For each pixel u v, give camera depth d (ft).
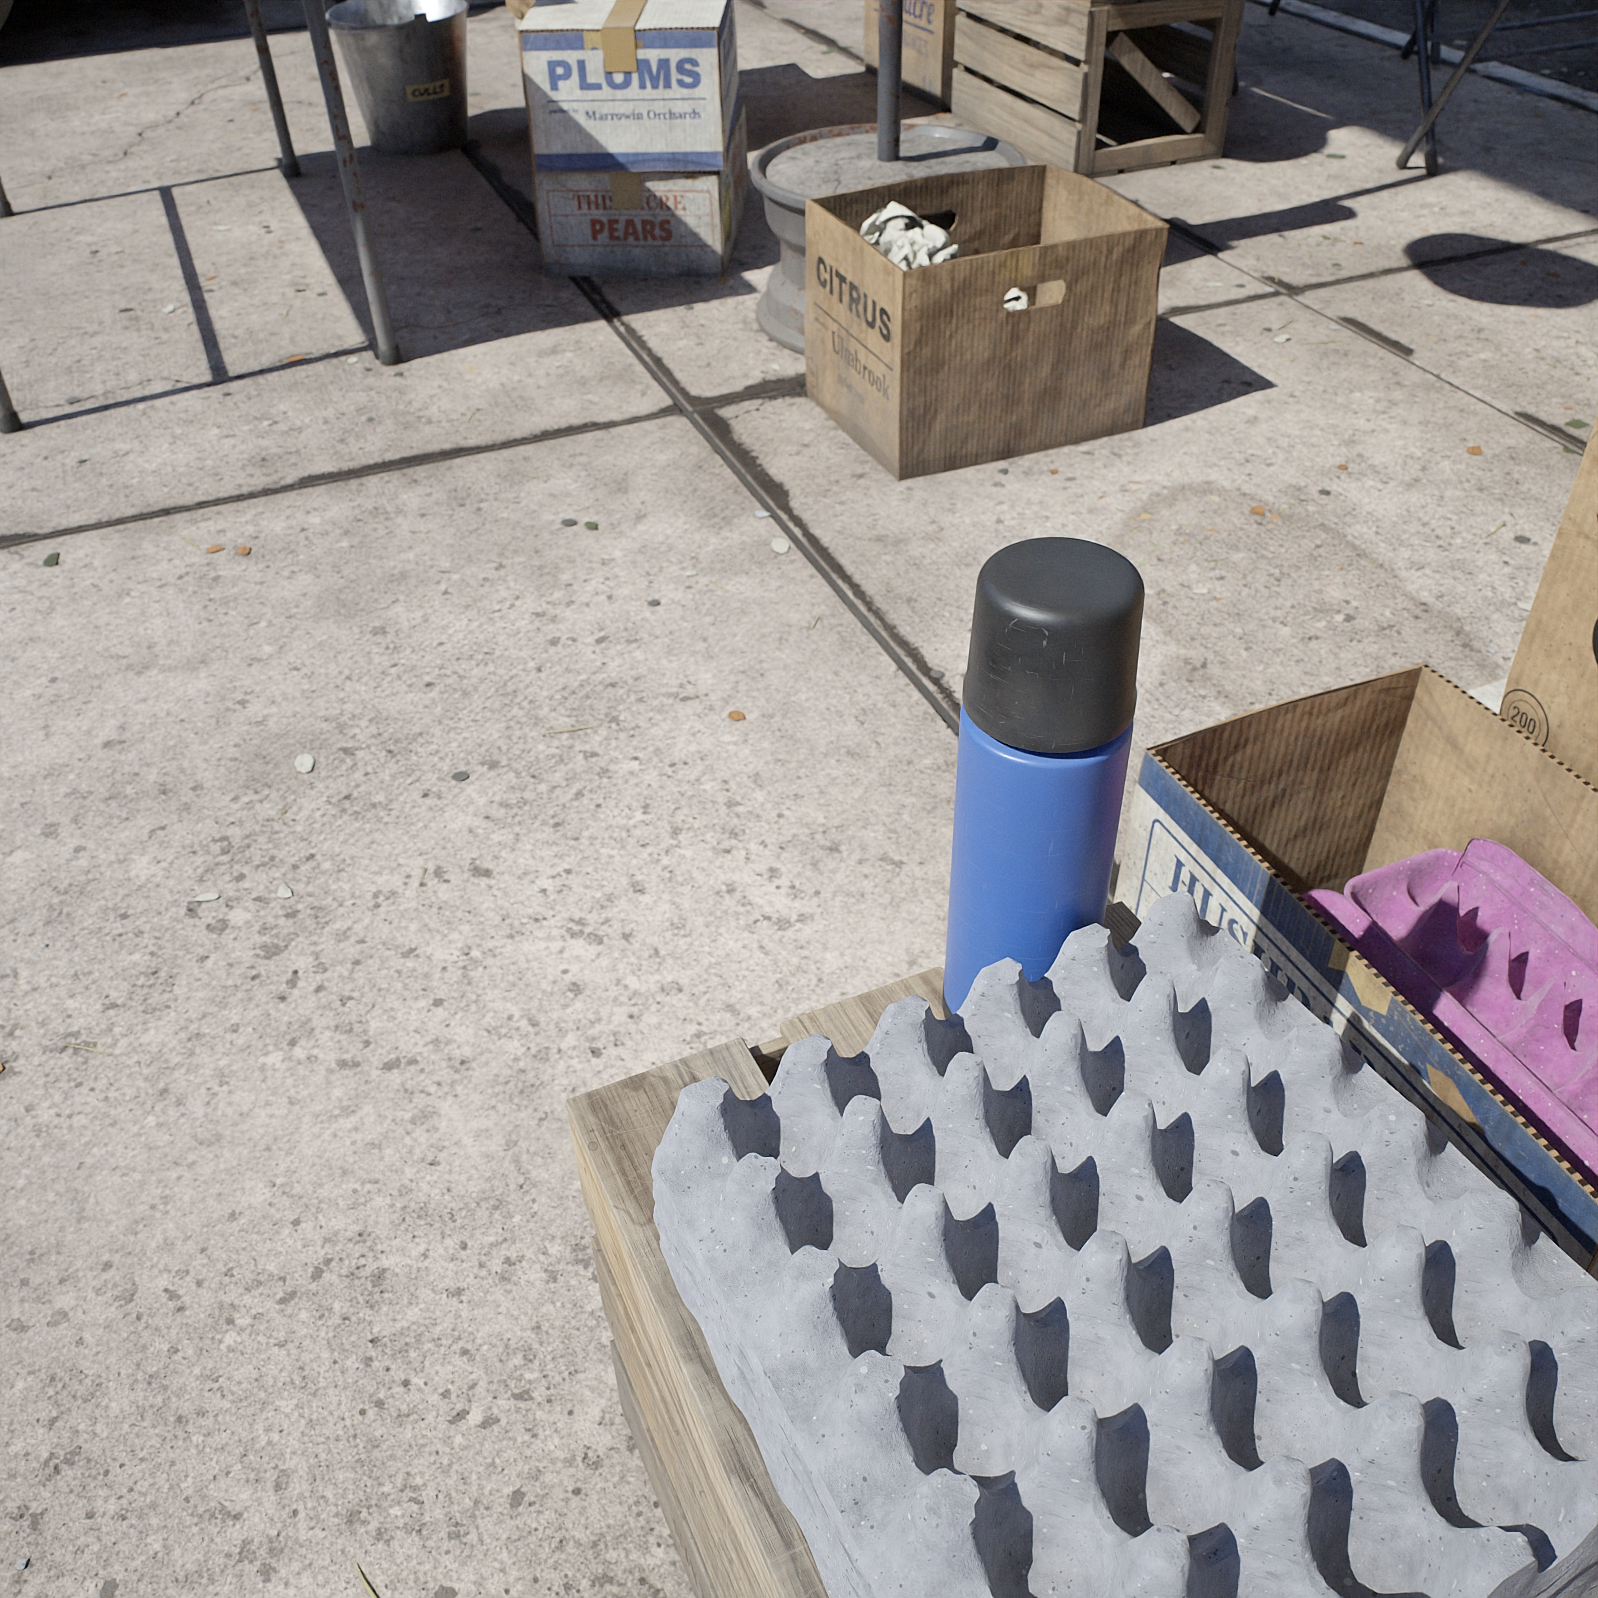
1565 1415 1.778
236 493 6.201
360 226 6.761
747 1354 1.846
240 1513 2.920
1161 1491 1.728
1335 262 7.976
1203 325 7.354
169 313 7.755
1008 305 6.328
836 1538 1.696
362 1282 3.312
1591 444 3.063
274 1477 2.975
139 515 6.078
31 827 4.555
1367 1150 1.972
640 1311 2.320
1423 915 3.456
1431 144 8.975
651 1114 2.417
